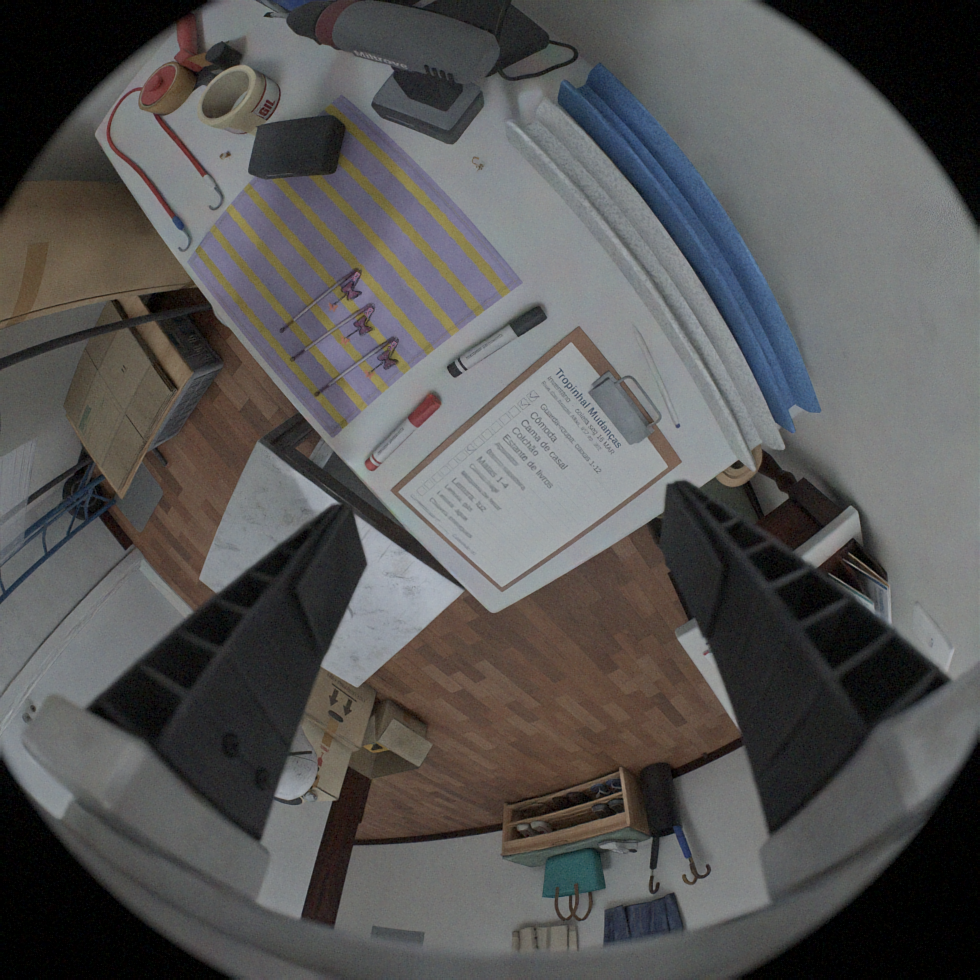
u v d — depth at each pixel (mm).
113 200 437
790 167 242
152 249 596
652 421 524
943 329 178
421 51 192
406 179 415
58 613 1090
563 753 2072
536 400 522
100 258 464
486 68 217
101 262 473
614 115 352
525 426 537
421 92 287
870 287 252
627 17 218
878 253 211
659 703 1855
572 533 597
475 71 209
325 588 80
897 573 452
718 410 469
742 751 1956
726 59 184
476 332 495
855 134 138
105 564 1444
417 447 561
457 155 401
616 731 1965
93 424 983
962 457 216
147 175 384
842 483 559
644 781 2081
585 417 527
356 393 533
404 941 1873
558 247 445
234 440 1379
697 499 80
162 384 927
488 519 595
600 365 499
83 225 383
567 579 1539
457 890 2204
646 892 1528
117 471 1051
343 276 469
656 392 511
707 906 1217
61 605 1123
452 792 2372
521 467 560
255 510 670
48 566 1137
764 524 686
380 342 503
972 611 240
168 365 940
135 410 959
